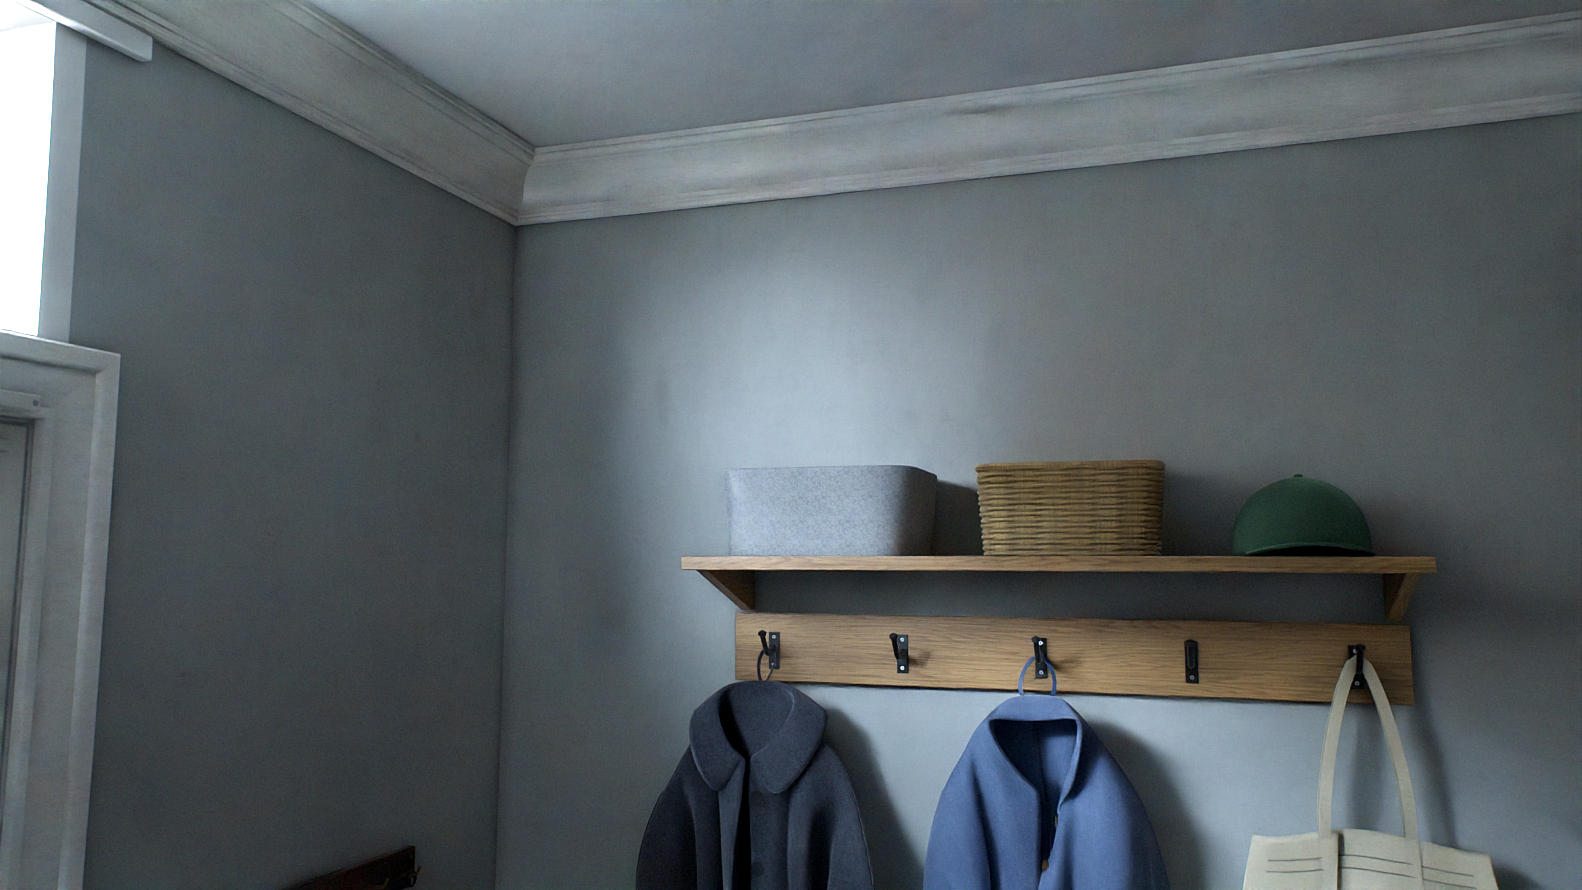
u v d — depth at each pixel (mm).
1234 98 1786
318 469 1706
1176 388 1813
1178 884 1743
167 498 1459
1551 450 1648
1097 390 1850
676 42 1692
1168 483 1802
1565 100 1677
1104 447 1838
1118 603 1808
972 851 1712
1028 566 1620
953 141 1924
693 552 2040
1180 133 1822
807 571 1971
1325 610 1717
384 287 1857
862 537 1707
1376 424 1720
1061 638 1812
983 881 1708
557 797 2075
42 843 1284
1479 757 1639
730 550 1794
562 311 2171
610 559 2089
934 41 1686
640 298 2122
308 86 1668
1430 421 1698
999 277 1917
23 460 1287
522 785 2100
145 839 1418
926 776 1874
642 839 1921
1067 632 1810
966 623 1860
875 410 1961
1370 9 1598
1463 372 1692
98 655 1343
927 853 1771
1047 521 1647
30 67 1348
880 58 1741
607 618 2080
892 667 1891
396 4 1588
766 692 1894
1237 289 1799
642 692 2044
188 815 1477
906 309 1962
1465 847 1634
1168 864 1749
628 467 2096
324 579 1711
